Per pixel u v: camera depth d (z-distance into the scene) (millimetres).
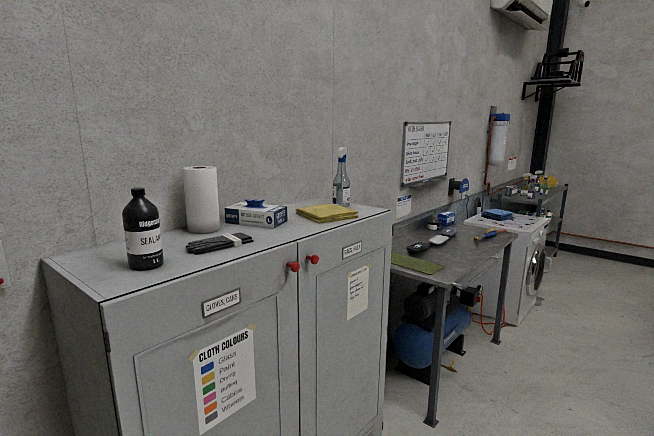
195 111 1460
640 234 4730
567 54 4472
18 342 1158
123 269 1071
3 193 1073
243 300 1185
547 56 4569
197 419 1129
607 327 3356
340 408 1717
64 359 1194
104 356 925
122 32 1229
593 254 5084
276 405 1385
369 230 1651
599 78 4705
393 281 2859
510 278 3302
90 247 1251
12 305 1132
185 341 1053
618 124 4670
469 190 3708
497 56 3667
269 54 1673
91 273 1042
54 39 1101
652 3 4283
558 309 3671
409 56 2514
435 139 2960
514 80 4157
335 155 2118
